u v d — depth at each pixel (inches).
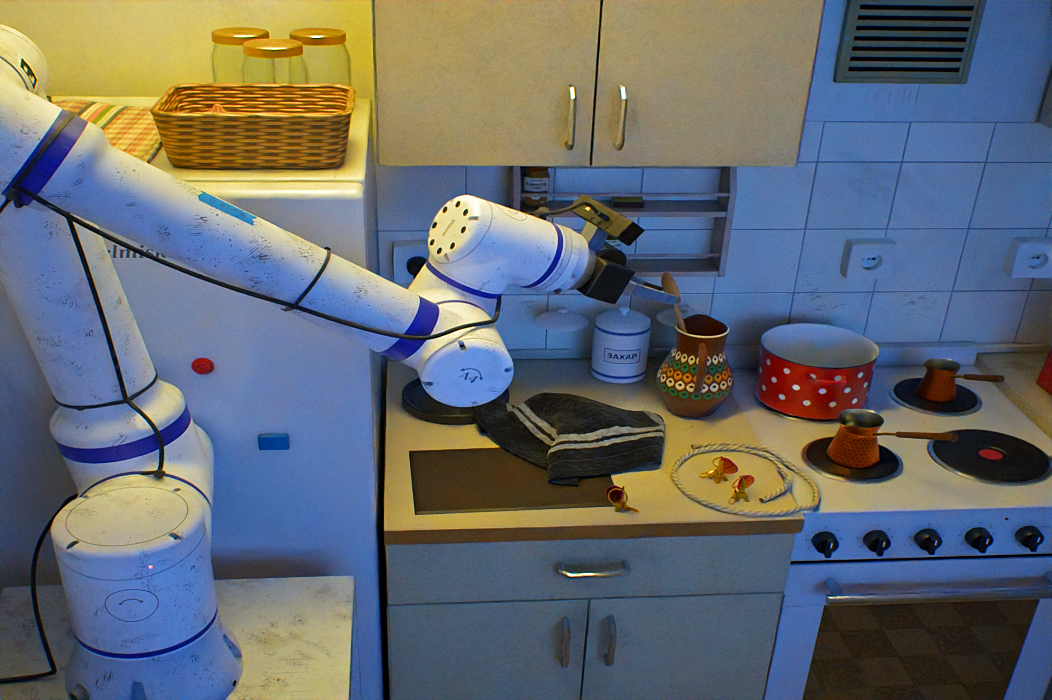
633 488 71.39
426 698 74.81
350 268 48.92
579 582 70.63
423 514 68.10
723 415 80.53
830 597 71.80
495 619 71.66
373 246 71.87
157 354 60.21
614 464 73.17
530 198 79.48
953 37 78.19
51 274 50.30
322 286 47.90
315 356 61.08
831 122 80.56
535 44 63.80
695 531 68.53
